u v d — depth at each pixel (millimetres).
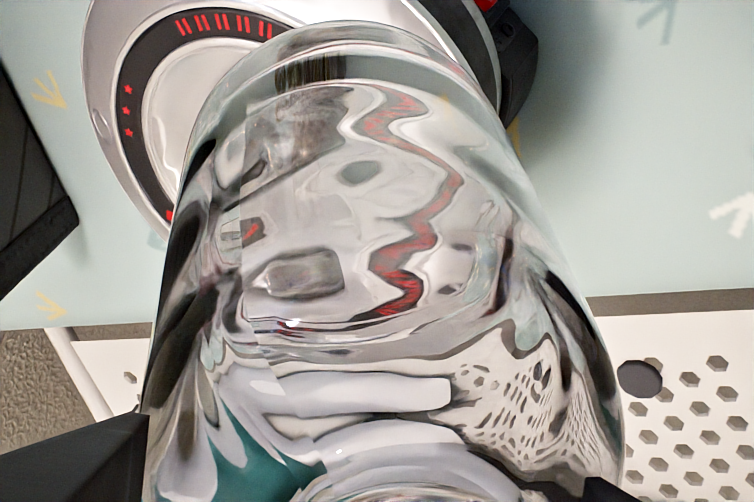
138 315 428
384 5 237
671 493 727
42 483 78
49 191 399
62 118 386
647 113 296
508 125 301
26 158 390
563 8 290
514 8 296
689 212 307
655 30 283
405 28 237
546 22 294
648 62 289
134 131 277
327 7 239
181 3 250
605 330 370
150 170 282
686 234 311
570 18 291
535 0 292
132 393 494
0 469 79
